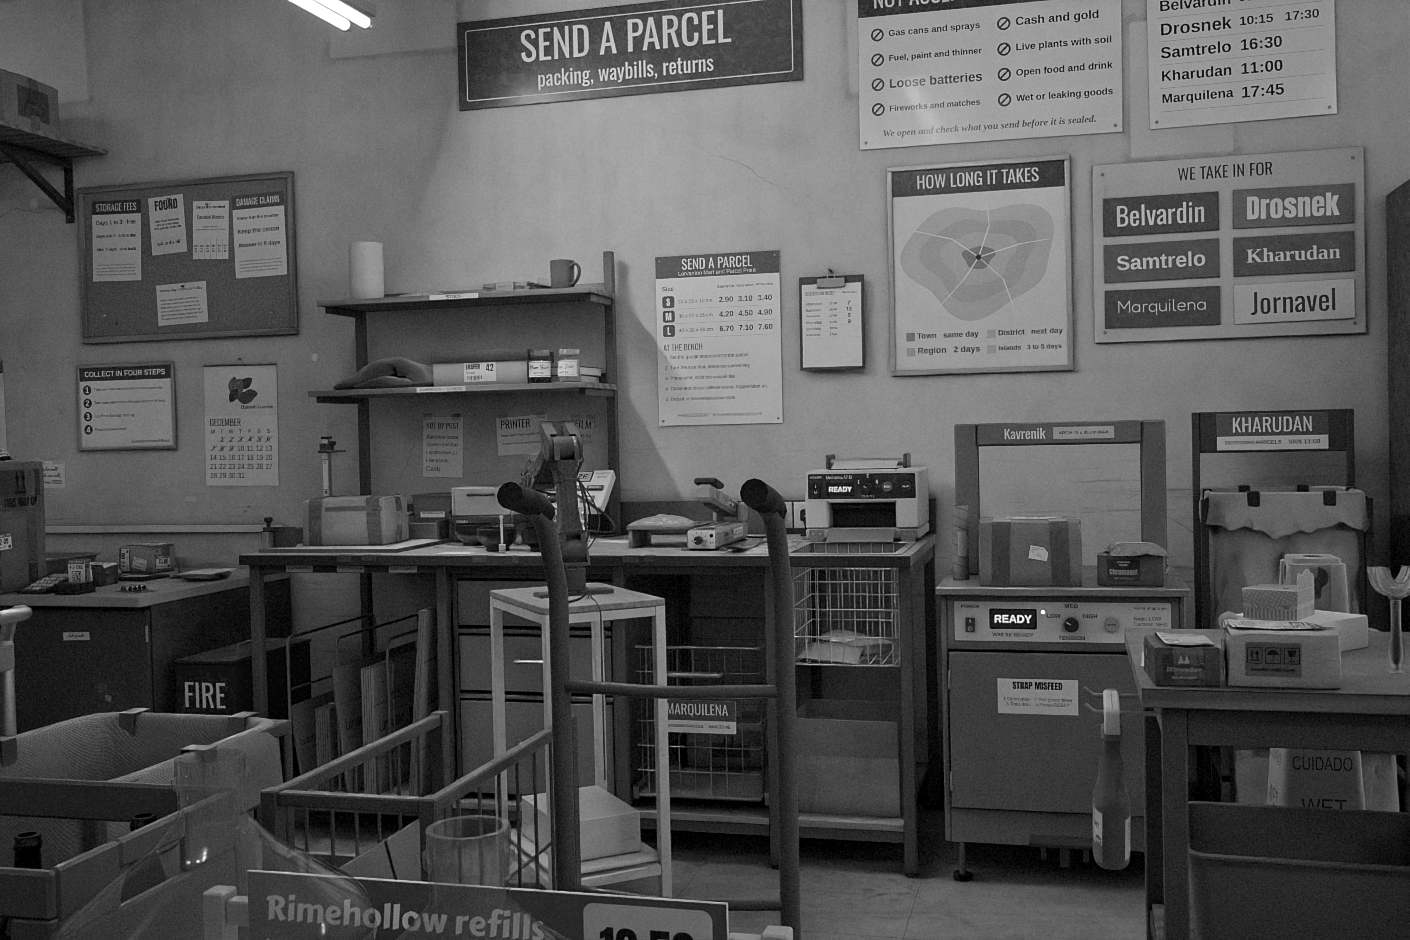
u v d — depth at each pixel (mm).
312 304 4776
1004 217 4151
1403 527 3732
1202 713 2000
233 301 4843
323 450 4341
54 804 1550
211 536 4907
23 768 1999
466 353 4292
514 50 4546
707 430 4420
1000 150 4157
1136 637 2461
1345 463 3932
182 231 4887
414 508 4427
